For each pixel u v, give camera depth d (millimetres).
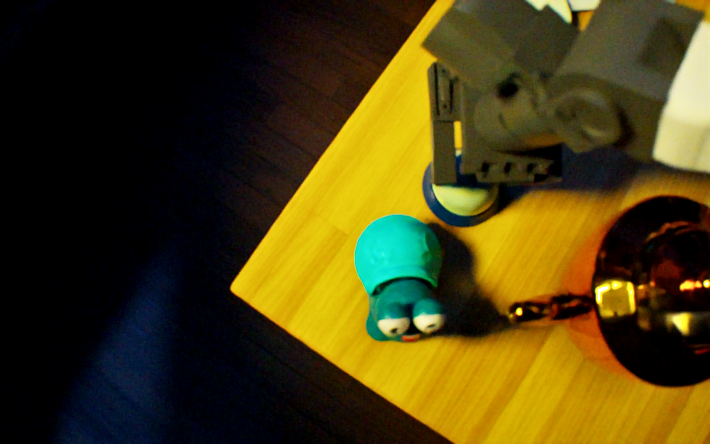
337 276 531
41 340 1382
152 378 1354
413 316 412
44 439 1325
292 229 542
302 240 540
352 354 516
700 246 361
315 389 1338
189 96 1509
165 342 1372
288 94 1498
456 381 507
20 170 1486
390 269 462
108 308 1395
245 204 1439
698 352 364
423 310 404
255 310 1382
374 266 473
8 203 1466
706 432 483
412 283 444
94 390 1351
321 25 1539
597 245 409
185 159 1470
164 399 1343
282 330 1370
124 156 1480
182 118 1496
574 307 436
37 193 1469
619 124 245
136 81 1526
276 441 1314
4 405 1346
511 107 342
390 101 566
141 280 1407
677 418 489
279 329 1371
